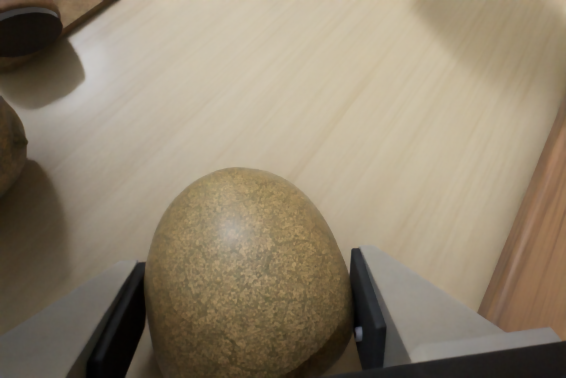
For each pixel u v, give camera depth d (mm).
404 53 190
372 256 118
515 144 184
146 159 139
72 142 135
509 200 171
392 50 189
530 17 225
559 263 149
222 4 175
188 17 168
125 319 92
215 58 163
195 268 90
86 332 80
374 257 117
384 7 199
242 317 88
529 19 224
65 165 132
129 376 113
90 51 150
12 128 111
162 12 165
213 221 95
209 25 169
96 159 135
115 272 102
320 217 111
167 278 92
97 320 84
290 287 92
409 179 163
